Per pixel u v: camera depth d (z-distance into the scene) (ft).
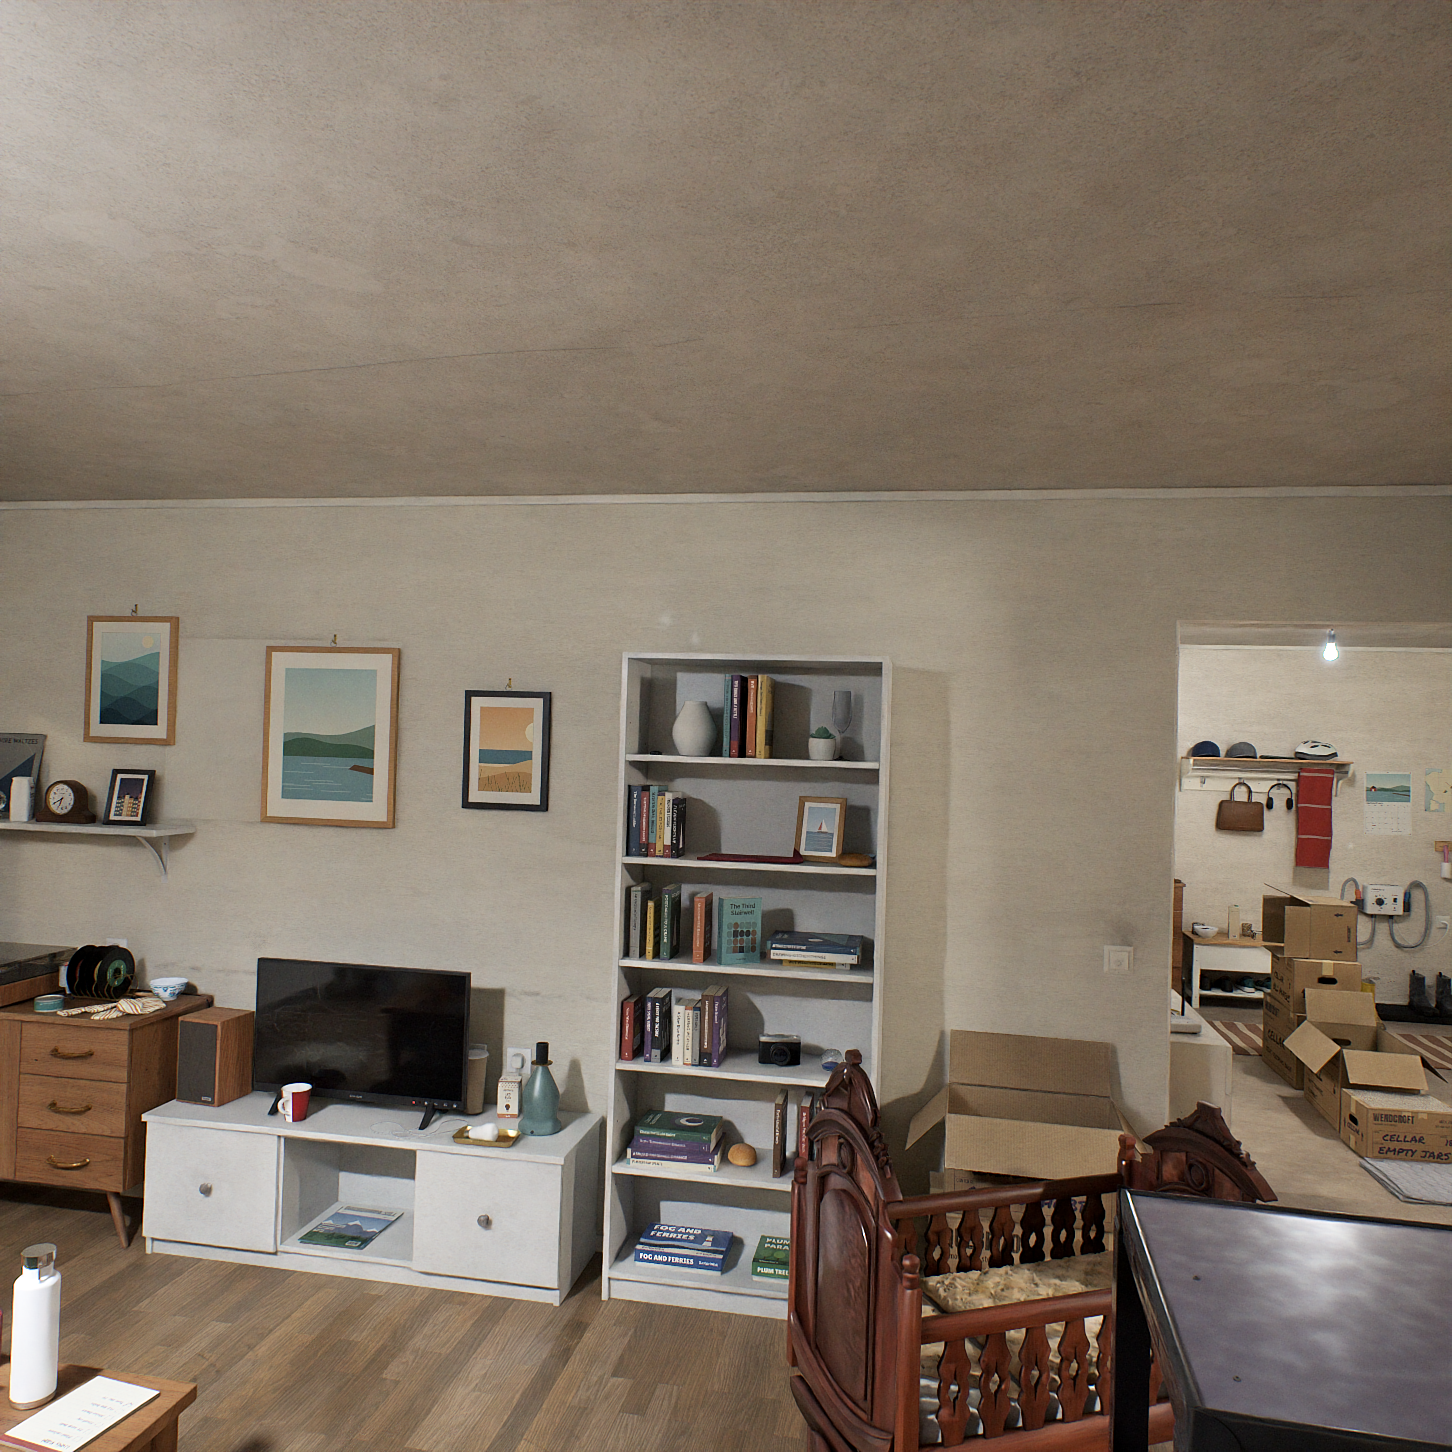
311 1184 12.037
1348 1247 4.744
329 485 12.278
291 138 5.130
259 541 13.097
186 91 4.778
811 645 11.876
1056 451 10.000
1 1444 6.366
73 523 13.562
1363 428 9.036
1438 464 10.038
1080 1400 7.161
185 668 13.238
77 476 12.219
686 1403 9.375
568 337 7.550
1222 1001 25.718
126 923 13.305
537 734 12.351
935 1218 8.749
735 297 6.790
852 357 7.766
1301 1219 5.020
